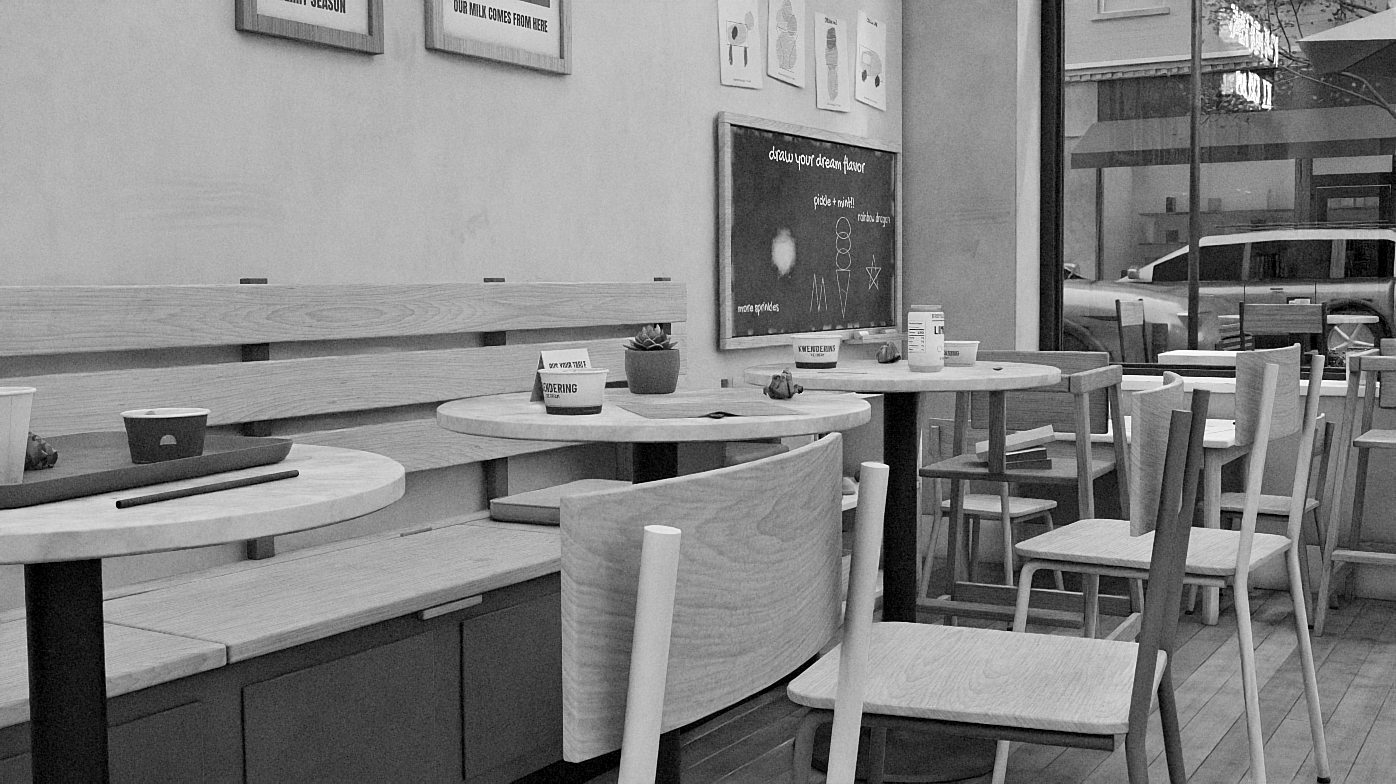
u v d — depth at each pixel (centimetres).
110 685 178.3
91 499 116.3
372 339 281.1
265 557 253.9
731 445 338.7
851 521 447.4
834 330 444.7
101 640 131.4
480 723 240.7
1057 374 271.8
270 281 259.1
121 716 182.2
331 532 273.3
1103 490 461.7
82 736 129.5
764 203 405.5
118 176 231.8
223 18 248.6
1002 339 476.1
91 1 226.7
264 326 249.5
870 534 109.8
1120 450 339.1
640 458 205.0
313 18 264.3
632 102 354.1
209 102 246.6
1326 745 290.0
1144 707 155.7
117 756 181.1
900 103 488.6
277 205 260.0
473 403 207.6
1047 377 266.8
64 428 217.2
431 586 229.6
